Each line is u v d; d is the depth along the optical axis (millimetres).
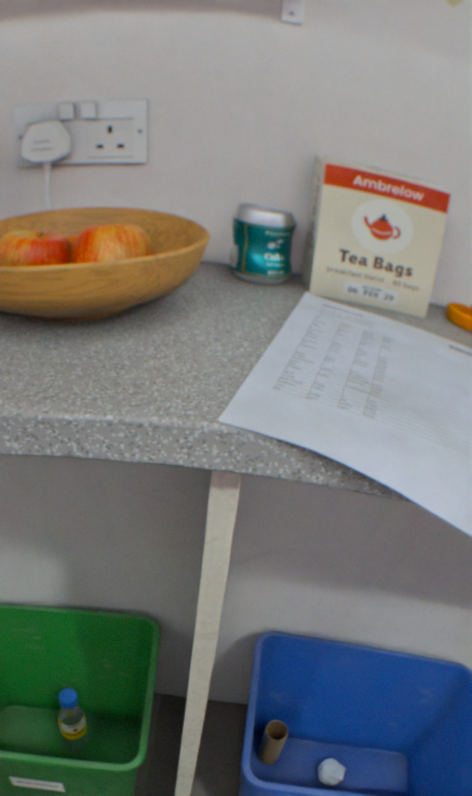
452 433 388
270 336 462
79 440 399
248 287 536
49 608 1083
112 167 498
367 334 481
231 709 1322
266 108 411
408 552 909
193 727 742
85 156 481
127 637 1111
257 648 1037
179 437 386
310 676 1118
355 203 435
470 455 373
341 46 323
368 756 1252
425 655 1103
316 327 480
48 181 500
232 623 1121
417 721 1161
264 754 1219
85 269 380
